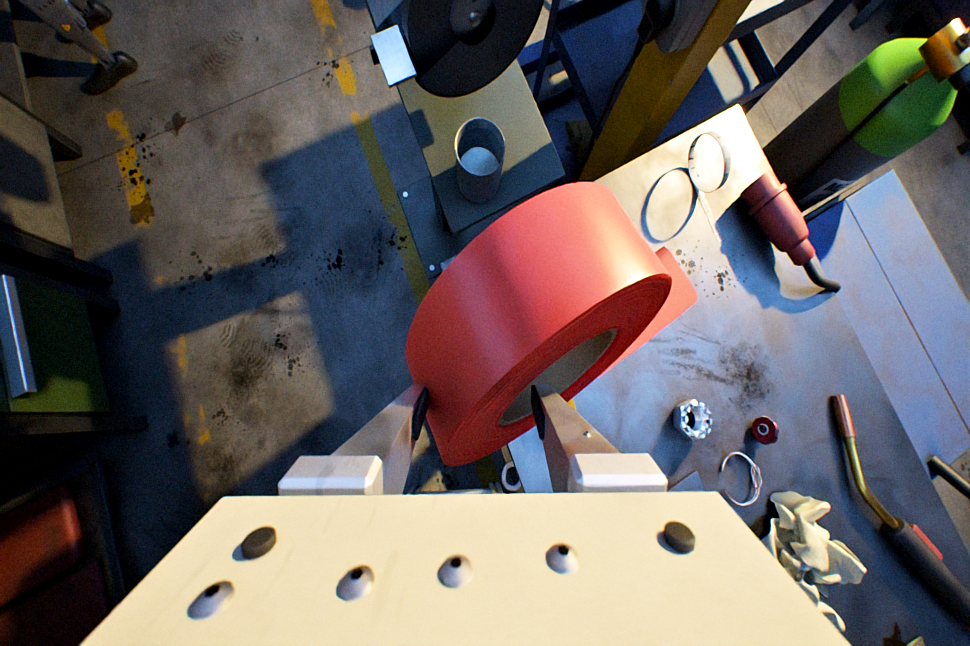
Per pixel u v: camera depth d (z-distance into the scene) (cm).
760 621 5.9
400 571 6.7
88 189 142.4
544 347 14.8
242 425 132.8
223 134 150.4
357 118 156.3
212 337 137.0
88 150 144.9
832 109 78.4
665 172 66.6
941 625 57.2
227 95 153.4
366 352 140.5
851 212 88.4
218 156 148.7
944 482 150.1
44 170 123.2
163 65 153.3
